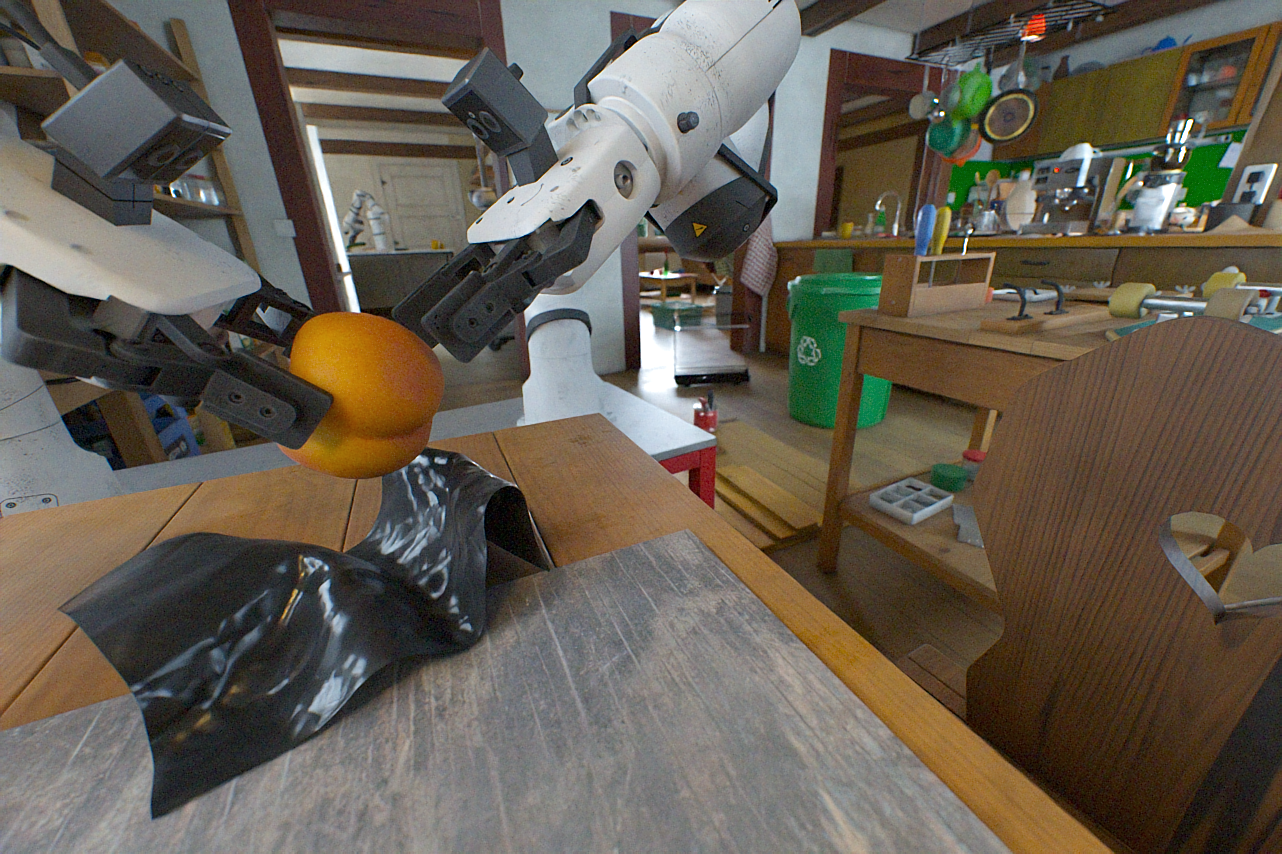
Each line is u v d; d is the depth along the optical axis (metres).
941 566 1.066
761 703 0.199
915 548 1.120
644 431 0.870
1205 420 0.308
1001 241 2.325
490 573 0.287
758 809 0.162
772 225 3.811
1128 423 0.341
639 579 0.274
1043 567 0.407
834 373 2.330
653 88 0.287
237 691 0.201
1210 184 3.591
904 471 1.996
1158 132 3.554
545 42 2.780
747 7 0.315
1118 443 0.348
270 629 0.216
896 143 6.367
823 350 2.320
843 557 1.474
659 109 0.288
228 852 0.155
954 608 1.262
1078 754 0.412
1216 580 1.101
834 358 2.304
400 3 2.461
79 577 0.294
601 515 0.344
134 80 0.179
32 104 1.541
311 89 4.691
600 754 0.181
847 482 1.304
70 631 0.253
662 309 5.300
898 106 5.514
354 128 6.224
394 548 0.302
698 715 0.195
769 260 3.795
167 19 2.152
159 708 0.181
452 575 0.264
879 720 0.190
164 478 0.741
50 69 1.330
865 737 0.184
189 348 0.189
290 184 2.508
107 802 0.170
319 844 0.156
